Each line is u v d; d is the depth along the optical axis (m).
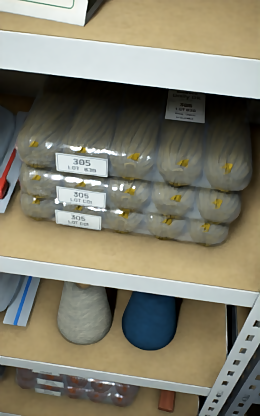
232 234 0.778
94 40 0.439
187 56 0.434
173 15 0.483
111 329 1.059
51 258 0.724
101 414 1.292
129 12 0.482
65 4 0.453
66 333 1.018
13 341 1.027
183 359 1.018
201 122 0.688
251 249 0.757
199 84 0.454
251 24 0.478
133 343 1.025
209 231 0.718
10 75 1.005
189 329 1.069
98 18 0.469
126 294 1.126
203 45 0.441
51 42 0.443
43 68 0.465
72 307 0.952
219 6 0.504
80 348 1.023
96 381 1.216
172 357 1.020
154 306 0.929
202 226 0.718
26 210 0.750
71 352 1.016
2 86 1.029
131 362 1.007
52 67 0.462
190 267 0.726
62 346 1.025
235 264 0.734
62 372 1.017
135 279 0.716
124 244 0.751
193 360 1.018
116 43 0.438
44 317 1.071
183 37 0.450
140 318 0.966
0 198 0.768
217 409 1.046
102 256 0.732
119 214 0.728
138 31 0.454
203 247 0.755
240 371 0.892
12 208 0.792
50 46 0.446
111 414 1.293
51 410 1.292
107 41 0.438
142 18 0.474
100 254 0.734
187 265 0.728
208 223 0.717
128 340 1.037
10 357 1.002
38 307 1.089
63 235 0.757
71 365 0.996
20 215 0.782
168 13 0.485
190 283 0.706
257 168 0.897
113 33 0.448
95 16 0.472
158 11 0.488
